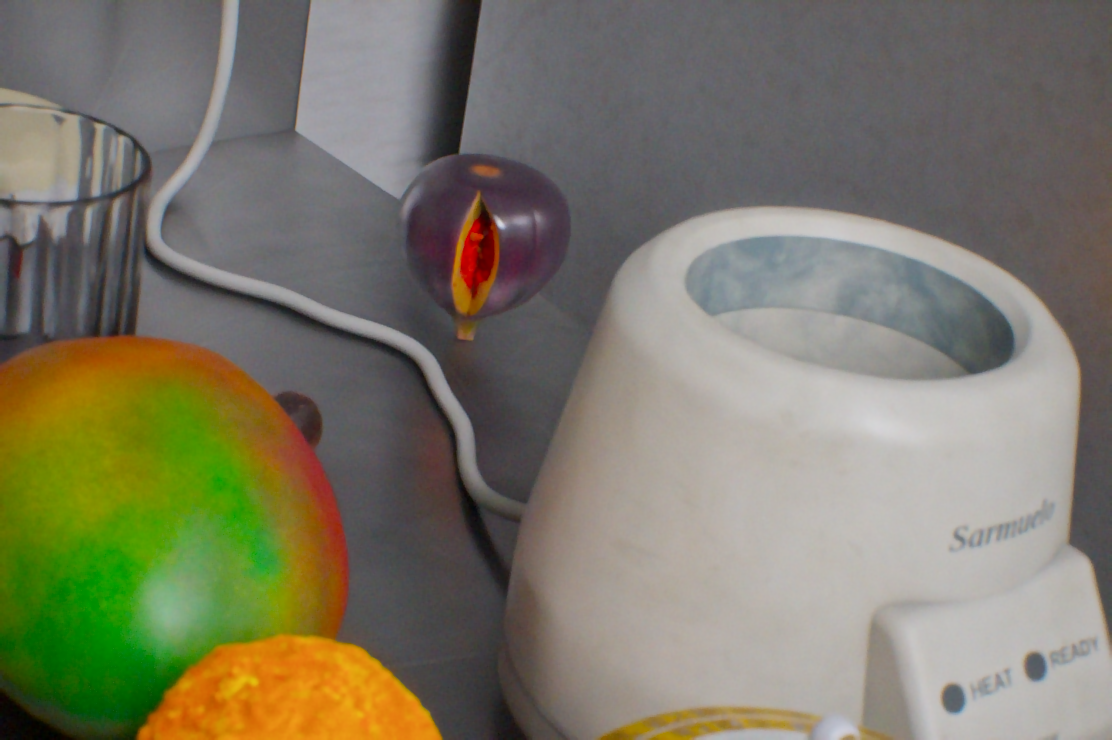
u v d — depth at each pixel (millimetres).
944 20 820
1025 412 597
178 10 933
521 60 981
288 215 924
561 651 627
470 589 727
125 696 585
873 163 855
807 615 593
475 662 696
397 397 818
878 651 593
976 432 588
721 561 595
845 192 867
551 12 963
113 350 635
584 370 633
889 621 591
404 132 1062
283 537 605
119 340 643
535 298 896
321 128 1033
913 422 583
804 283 668
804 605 592
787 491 586
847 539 588
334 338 847
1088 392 804
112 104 933
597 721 622
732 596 596
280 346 836
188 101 954
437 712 673
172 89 947
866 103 852
